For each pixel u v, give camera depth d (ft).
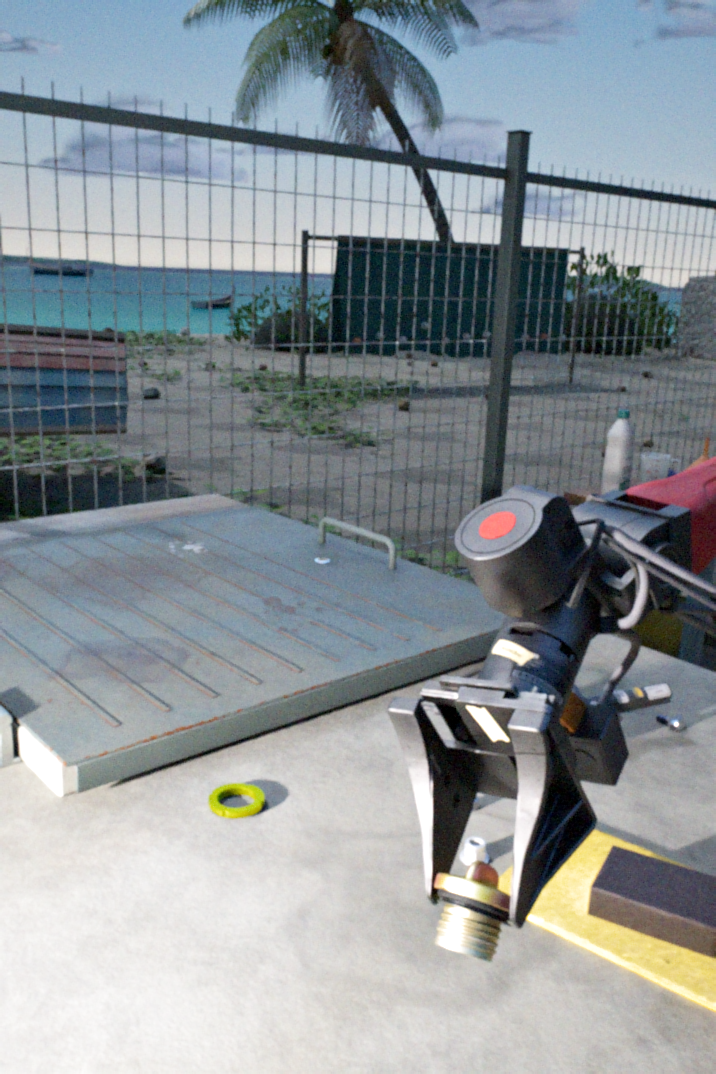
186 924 2.446
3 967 2.272
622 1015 2.199
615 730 2.090
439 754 1.890
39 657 3.668
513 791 1.948
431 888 1.849
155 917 2.468
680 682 4.062
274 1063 2.028
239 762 3.260
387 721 3.602
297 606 4.339
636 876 2.539
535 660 1.900
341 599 4.455
